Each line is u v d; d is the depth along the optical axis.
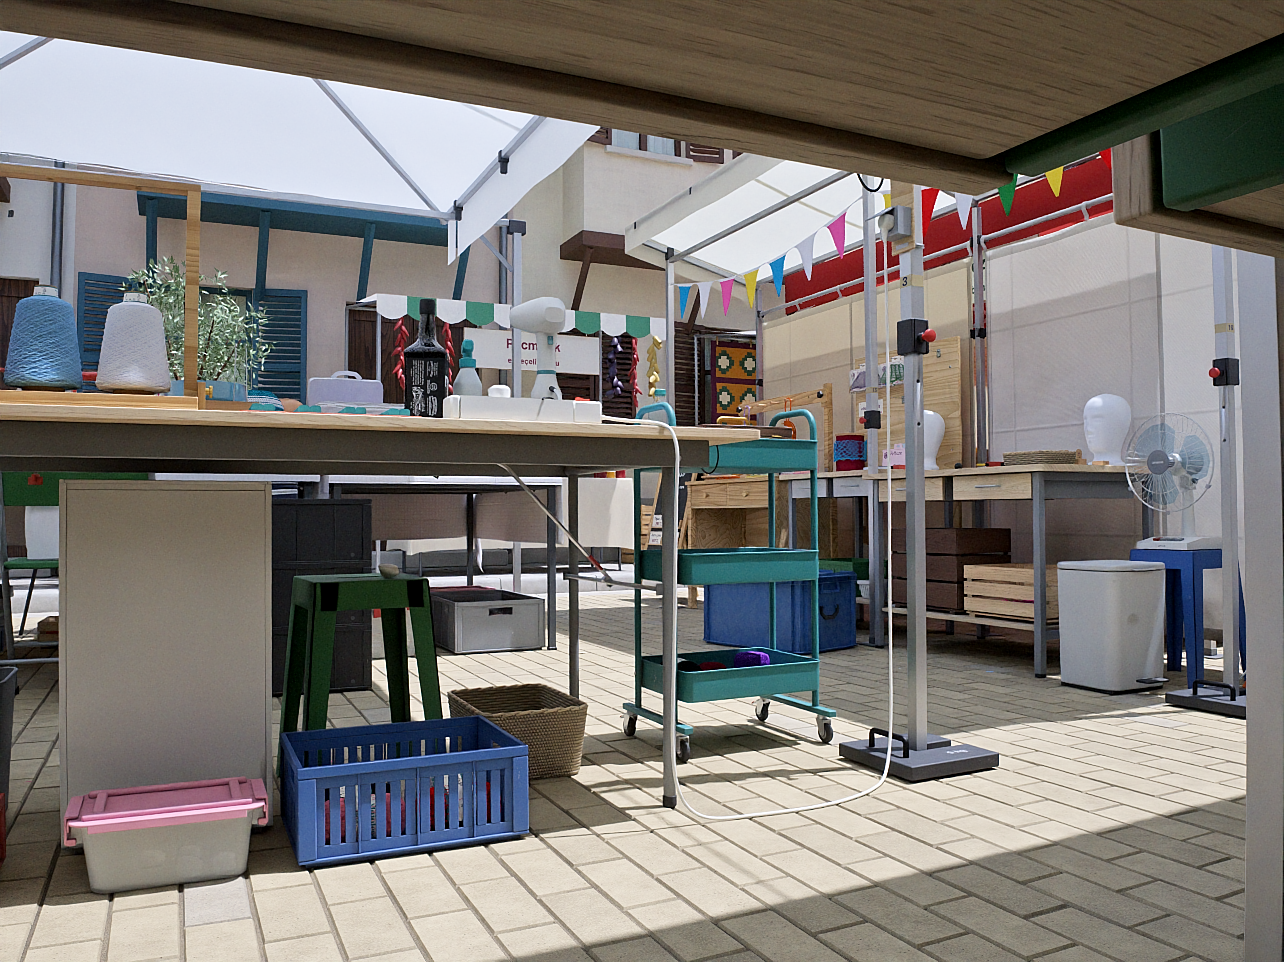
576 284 9.547
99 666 1.656
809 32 0.196
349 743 1.903
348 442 1.656
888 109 0.235
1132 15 0.187
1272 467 0.728
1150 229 0.320
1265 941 0.724
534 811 1.922
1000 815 1.862
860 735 2.563
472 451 1.750
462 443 1.742
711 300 10.201
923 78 0.217
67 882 1.518
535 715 2.133
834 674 3.533
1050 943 1.296
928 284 4.954
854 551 5.490
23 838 1.724
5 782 1.843
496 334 7.392
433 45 0.201
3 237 7.445
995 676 3.447
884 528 5.260
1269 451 0.731
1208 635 3.571
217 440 1.566
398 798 1.661
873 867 1.599
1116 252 3.944
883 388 5.120
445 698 3.112
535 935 1.348
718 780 2.141
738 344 9.985
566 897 1.484
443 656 4.041
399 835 1.660
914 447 2.259
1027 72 0.214
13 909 1.405
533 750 2.137
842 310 5.599
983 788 2.048
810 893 1.492
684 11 0.188
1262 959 0.726
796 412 2.597
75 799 1.546
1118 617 3.054
